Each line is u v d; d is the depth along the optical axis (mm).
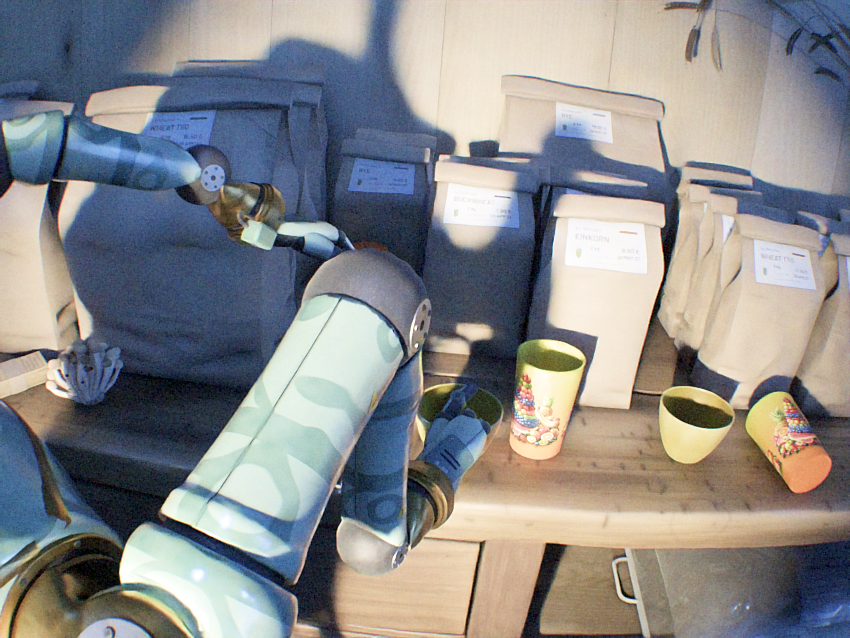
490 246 896
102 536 261
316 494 273
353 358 308
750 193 1019
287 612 237
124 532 760
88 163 442
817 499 681
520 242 896
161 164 489
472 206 910
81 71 1217
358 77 1211
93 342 745
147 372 822
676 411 793
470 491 688
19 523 221
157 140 491
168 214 752
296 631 817
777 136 1191
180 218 749
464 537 690
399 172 1040
